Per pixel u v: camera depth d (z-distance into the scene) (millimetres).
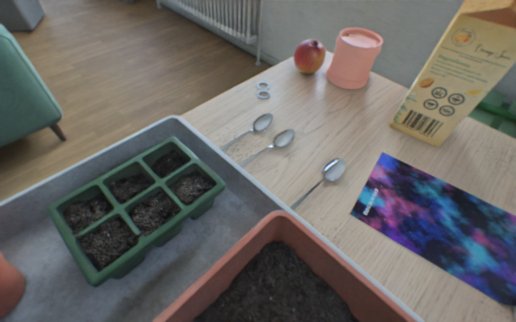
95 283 237
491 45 330
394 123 474
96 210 290
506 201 389
